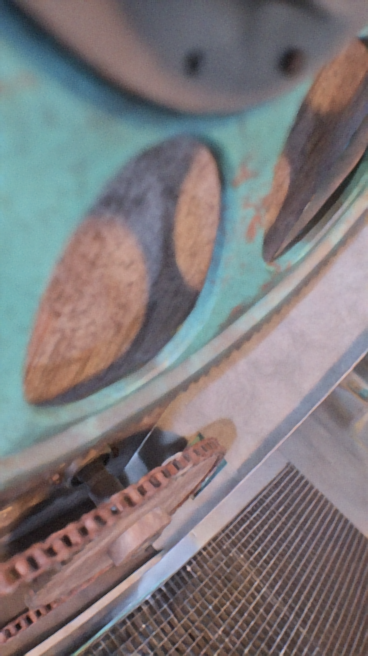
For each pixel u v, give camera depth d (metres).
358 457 2.687
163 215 0.544
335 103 0.630
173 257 0.635
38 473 0.456
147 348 0.807
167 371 0.560
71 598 1.036
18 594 0.983
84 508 1.298
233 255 0.444
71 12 0.146
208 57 0.206
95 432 0.494
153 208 0.520
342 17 0.164
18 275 0.257
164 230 0.570
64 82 0.186
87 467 0.938
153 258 0.600
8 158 0.197
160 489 0.666
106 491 0.902
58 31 0.149
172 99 0.212
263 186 0.383
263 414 0.975
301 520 1.864
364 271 0.781
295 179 0.726
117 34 0.165
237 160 0.325
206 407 1.089
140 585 1.244
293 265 0.607
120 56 0.174
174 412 1.169
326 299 0.841
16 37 0.157
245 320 0.613
